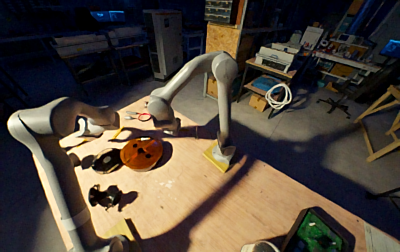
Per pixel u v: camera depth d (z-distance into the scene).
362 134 2.076
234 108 2.364
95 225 0.422
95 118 0.397
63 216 0.243
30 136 0.207
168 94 0.369
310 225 0.428
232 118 2.156
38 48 3.510
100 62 2.404
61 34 1.878
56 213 0.433
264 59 1.793
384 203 1.254
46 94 2.346
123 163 0.604
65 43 1.686
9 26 2.950
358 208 1.214
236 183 0.573
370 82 1.864
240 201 0.518
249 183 0.575
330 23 6.140
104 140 0.693
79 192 0.264
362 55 2.879
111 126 0.484
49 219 1.001
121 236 0.389
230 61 0.309
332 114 2.464
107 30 2.176
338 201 1.262
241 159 0.666
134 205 0.480
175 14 2.427
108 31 2.091
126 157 0.586
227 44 1.695
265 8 1.920
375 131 2.162
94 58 3.939
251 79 2.509
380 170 1.560
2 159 1.338
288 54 1.613
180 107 2.282
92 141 0.681
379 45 2.625
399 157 1.741
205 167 0.622
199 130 0.798
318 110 2.531
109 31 2.090
